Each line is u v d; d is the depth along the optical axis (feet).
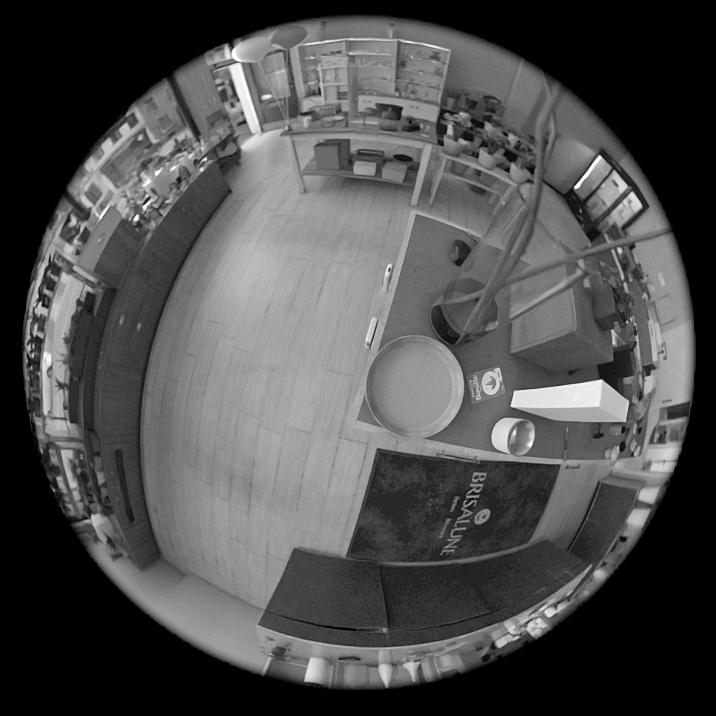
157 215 3.592
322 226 5.428
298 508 3.977
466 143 3.198
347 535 3.824
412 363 1.645
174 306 5.037
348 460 4.235
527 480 3.922
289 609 1.526
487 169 3.626
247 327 4.839
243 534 3.721
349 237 5.325
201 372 4.619
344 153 5.032
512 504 3.796
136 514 2.705
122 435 3.226
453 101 4.171
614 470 3.178
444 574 2.980
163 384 4.543
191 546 3.375
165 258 4.348
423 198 5.713
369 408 1.602
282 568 3.495
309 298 4.962
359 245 5.264
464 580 2.570
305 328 4.814
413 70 2.769
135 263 3.250
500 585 1.950
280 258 5.221
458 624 1.045
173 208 3.760
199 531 3.598
